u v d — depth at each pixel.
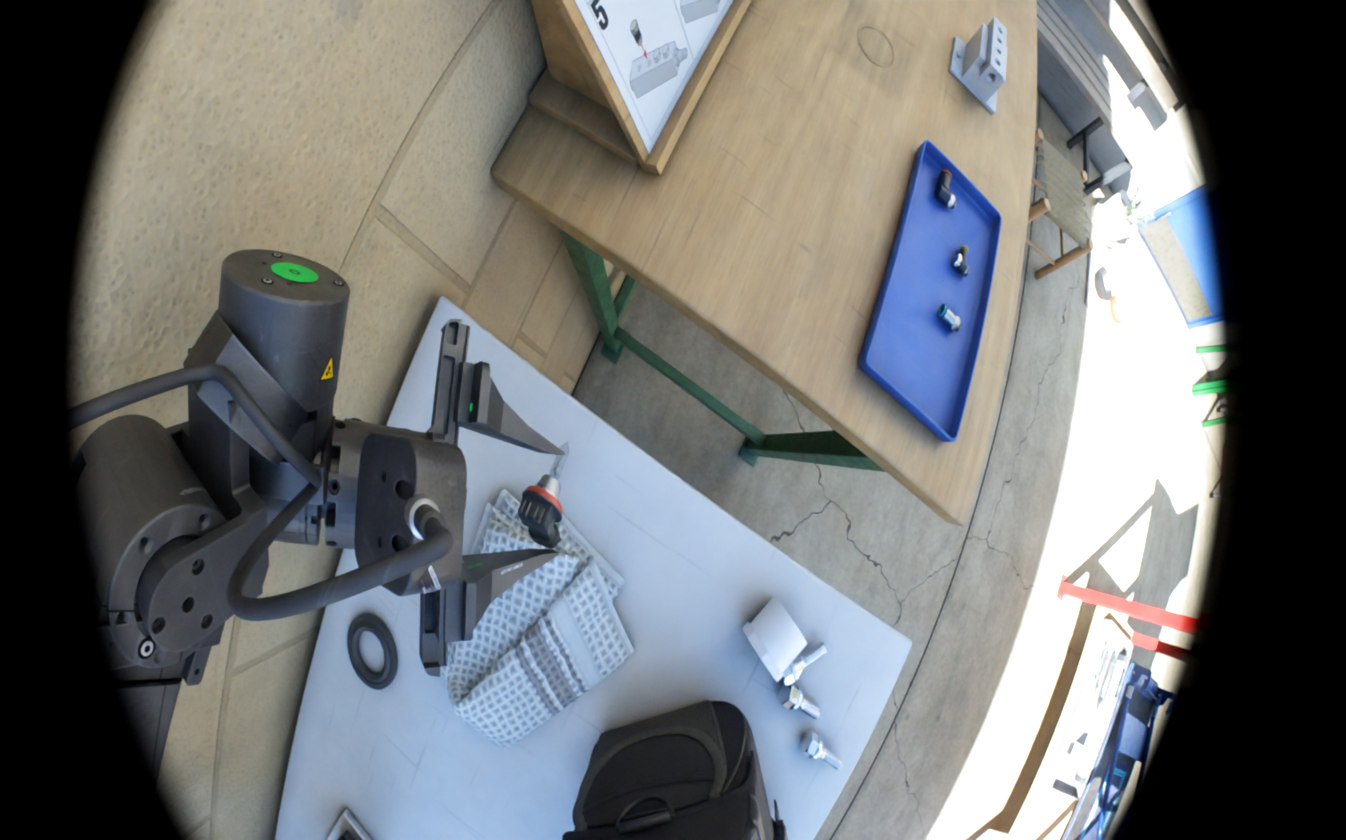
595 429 0.376
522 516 0.256
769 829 0.241
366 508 0.136
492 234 0.465
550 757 0.346
